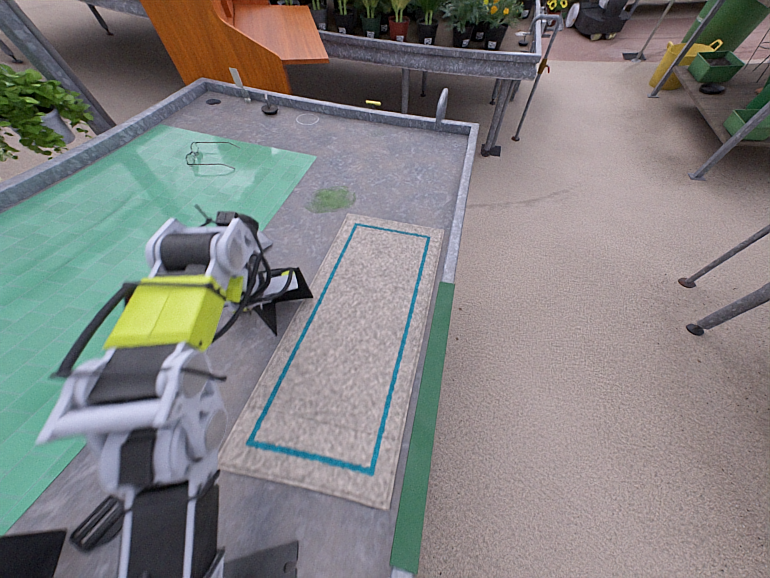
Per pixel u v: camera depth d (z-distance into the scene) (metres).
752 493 1.165
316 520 0.483
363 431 0.550
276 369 0.616
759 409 1.332
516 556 1.021
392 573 0.429
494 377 1.354
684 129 2.684
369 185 1.008
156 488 0.333
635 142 2.581
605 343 1.475
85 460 0.534
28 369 0.621
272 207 0.923
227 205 0.921
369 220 0.897
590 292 1.655
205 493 0.329
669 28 4.097
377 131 1.223
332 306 0.709
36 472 0.527
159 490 0.318
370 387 0.597
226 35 1.348
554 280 1.700
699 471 1.189
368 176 1.039
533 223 1.986
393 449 0.535
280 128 1.207
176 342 0.296
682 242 1.895
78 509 0.499
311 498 0.498
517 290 1.651
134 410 0.260
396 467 0.520
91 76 2.938
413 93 3.134
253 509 0.491
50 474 0.524
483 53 1.943
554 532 1.059
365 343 0.653
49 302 0.707
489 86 3.252
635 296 1.647
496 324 1.518
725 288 1.693
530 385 1.339
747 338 1.521
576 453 1.194
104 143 1.036
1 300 0.709
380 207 0.941
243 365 0.624
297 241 0.841
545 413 1.272
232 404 0.580
